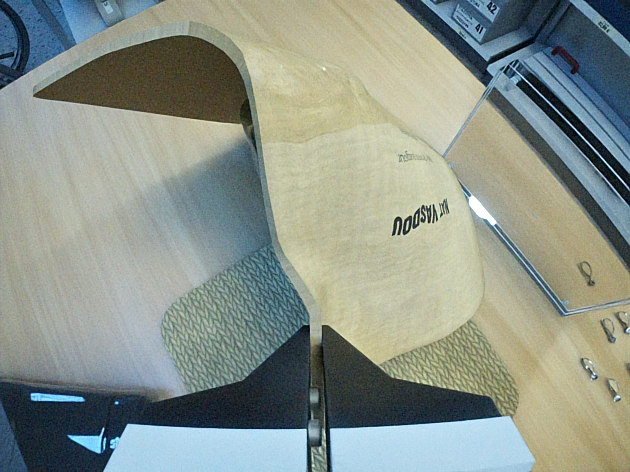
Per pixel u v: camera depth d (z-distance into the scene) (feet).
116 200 1.025
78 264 0.962
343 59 1.201
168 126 1.107
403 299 0.532
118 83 0.495
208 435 0.213
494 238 1.002
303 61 0.340
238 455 0.200
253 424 0.231
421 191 0.473
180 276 0.957
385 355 0.558
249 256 0.963
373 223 0.428
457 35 4.989
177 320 0.907
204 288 0.934
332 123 0.341
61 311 0.919
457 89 1.169
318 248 0.412
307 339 0.376
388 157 0.406
